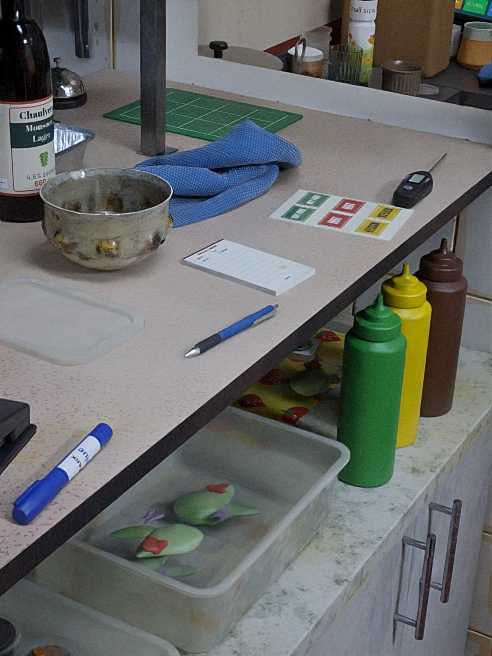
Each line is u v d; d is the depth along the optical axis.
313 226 1.450
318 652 1.428
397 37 2.975
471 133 1.782
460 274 1.617
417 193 1.515
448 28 3.000
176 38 2.038
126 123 1.768
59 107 1.810
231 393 1.128
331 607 1.347
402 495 1.528
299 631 1.301
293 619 1.317
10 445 0.999
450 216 1.545
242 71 2.030
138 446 1.019
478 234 1.806
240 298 1.273
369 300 1.946
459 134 1.776
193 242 1.398
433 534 1.586
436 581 1.819
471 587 2.030
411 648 1.794
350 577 1.384
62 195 1.346
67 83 1.807
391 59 3.006
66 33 2.045
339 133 1.761
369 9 2.848
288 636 1.293
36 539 0.905
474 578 2.032
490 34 3.024
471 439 1.682
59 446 1.015
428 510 1.680
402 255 1.429
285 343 1.204
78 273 1.314
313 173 1.611
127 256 1.278
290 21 2.929
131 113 1.801
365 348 1.454
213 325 1.217
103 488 0.971
